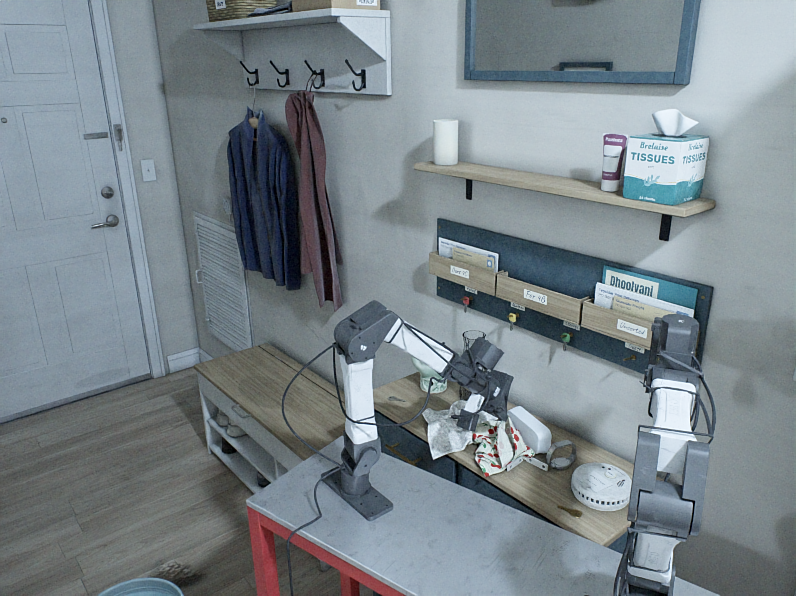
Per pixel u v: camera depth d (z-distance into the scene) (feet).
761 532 4.570
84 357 11.489
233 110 9.318
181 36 10.092
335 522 4.482
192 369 12.751
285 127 8.307
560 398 5.743
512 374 6.144
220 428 9.537
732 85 4.021
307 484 4.888
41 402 11.221
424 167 5.806
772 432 4.341
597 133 4.832
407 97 6.371
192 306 12.559
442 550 4.215
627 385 5.157
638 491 2.848
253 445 9.105
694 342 3.902
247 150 8.775
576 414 5.643
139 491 9.144
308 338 9.184
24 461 9.867
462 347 6.618
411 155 6.529
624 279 4.884
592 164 4.928
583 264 5.163
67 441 10.375
